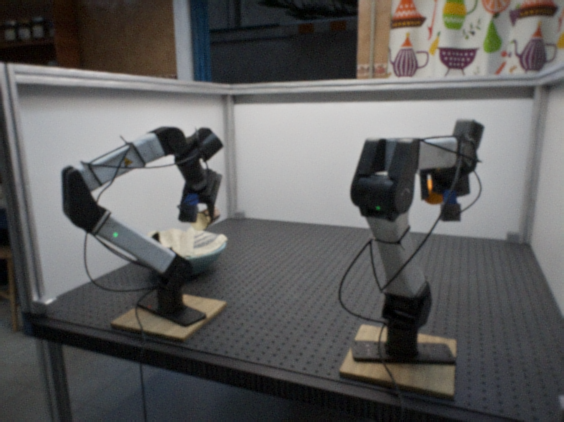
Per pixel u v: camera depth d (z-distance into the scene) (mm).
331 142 1925
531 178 1639
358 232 1878
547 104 1564
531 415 752
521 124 1640
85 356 2281
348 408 831
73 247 1309
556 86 1429
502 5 1778
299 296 1244
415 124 1780
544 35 1737
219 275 1411
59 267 1268
